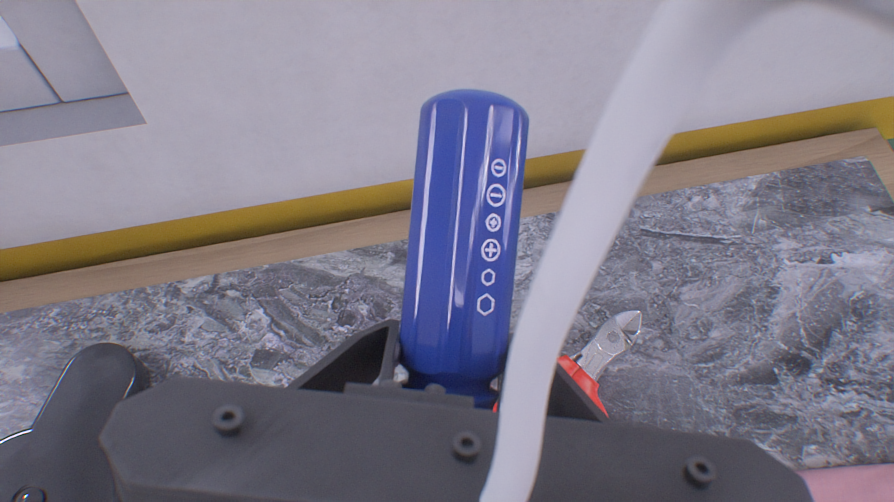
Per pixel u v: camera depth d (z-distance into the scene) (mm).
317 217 450
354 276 422
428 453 110
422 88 359
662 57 54
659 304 419
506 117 169
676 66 54
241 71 320
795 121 475
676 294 422
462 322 167
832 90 449
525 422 97
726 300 421
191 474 102
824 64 420
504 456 99
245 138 364
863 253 438
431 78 353
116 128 336
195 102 332
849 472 368
